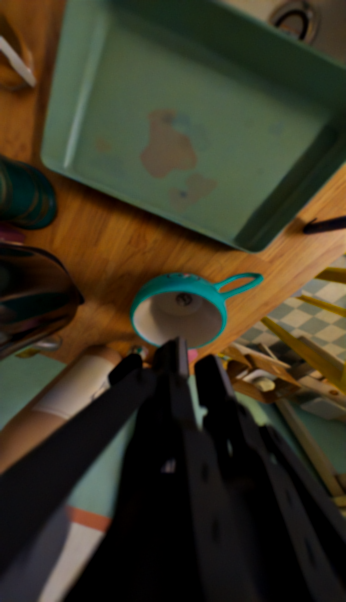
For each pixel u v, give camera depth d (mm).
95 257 255
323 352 1039
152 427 63
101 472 477
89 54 155
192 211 208
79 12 135
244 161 180
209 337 180
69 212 230
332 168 159
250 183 188
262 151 175
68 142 187
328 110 153
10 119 191
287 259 223
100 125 181
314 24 283
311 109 156
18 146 202
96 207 223
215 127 171
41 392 227
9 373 618
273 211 197
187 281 165
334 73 131
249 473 53
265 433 73
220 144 176
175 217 212
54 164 189
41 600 297
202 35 139
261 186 188
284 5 278
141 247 240
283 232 209
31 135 195
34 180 195
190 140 178
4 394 553
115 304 290
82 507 408
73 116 176
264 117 163
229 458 60
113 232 235
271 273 234
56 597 304
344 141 162
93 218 229
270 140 170
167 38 147
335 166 157
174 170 191
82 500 418
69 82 157
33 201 197
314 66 131
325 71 132
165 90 163
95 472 472
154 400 63
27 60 161
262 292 248
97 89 169
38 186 200
